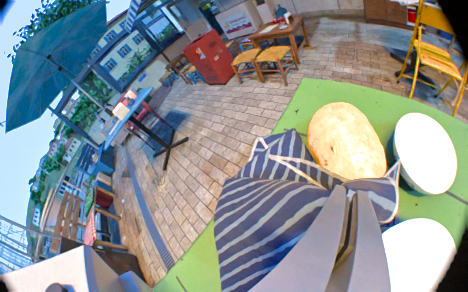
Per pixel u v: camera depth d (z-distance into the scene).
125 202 1.754
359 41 1.064
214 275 0.139
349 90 0.174
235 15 2.696
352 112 0.093
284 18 1.310
